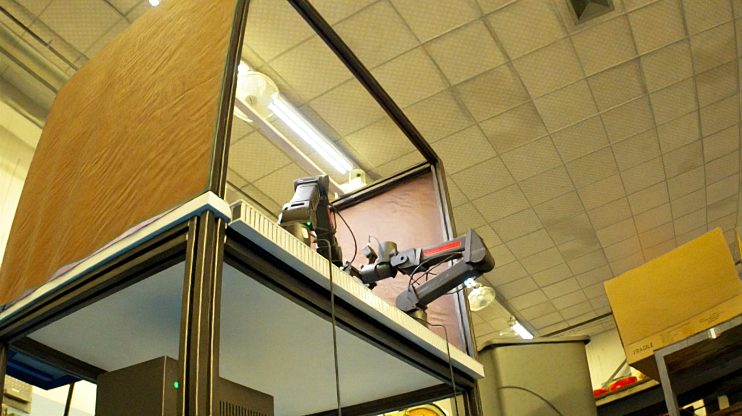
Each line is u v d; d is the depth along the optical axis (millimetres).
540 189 6573
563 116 5527
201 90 1124
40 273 1197
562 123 5617
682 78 5103
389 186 2483
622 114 5547
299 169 5887
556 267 8317
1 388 1205
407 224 2364
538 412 1996
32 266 1222
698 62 4901
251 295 1218
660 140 5945
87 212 1165
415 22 4441
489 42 4668
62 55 4180
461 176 6237
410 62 4807
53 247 1213
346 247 2476
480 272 1679
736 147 6146
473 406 1787
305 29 4400
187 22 1351
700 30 4540
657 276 1937
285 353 1524
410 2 4265
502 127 5612
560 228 7366
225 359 1538
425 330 1507
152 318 1286
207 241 906
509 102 5314
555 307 9596
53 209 1306
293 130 5391
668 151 6127
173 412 1001
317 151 5681
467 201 6651
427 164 2394
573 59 4870
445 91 5143
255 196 6201
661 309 1901
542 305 9460
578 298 9413
